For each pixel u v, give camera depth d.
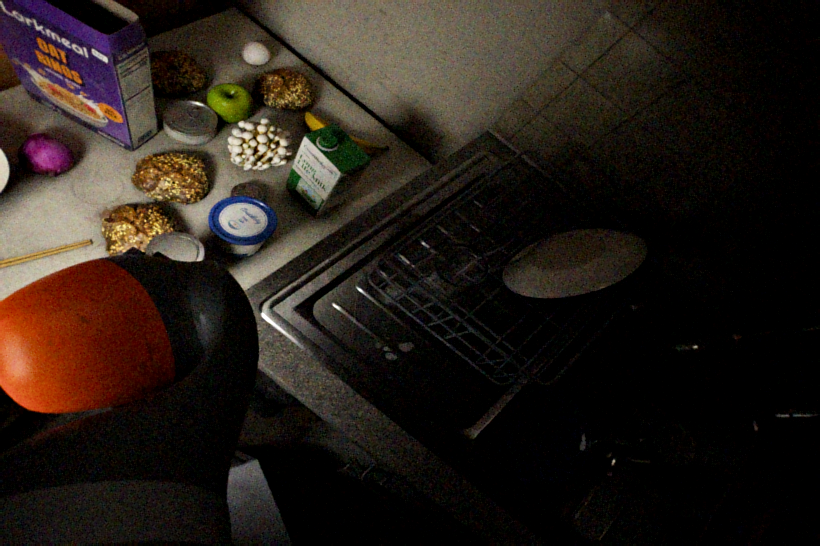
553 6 0.724
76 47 0.692
